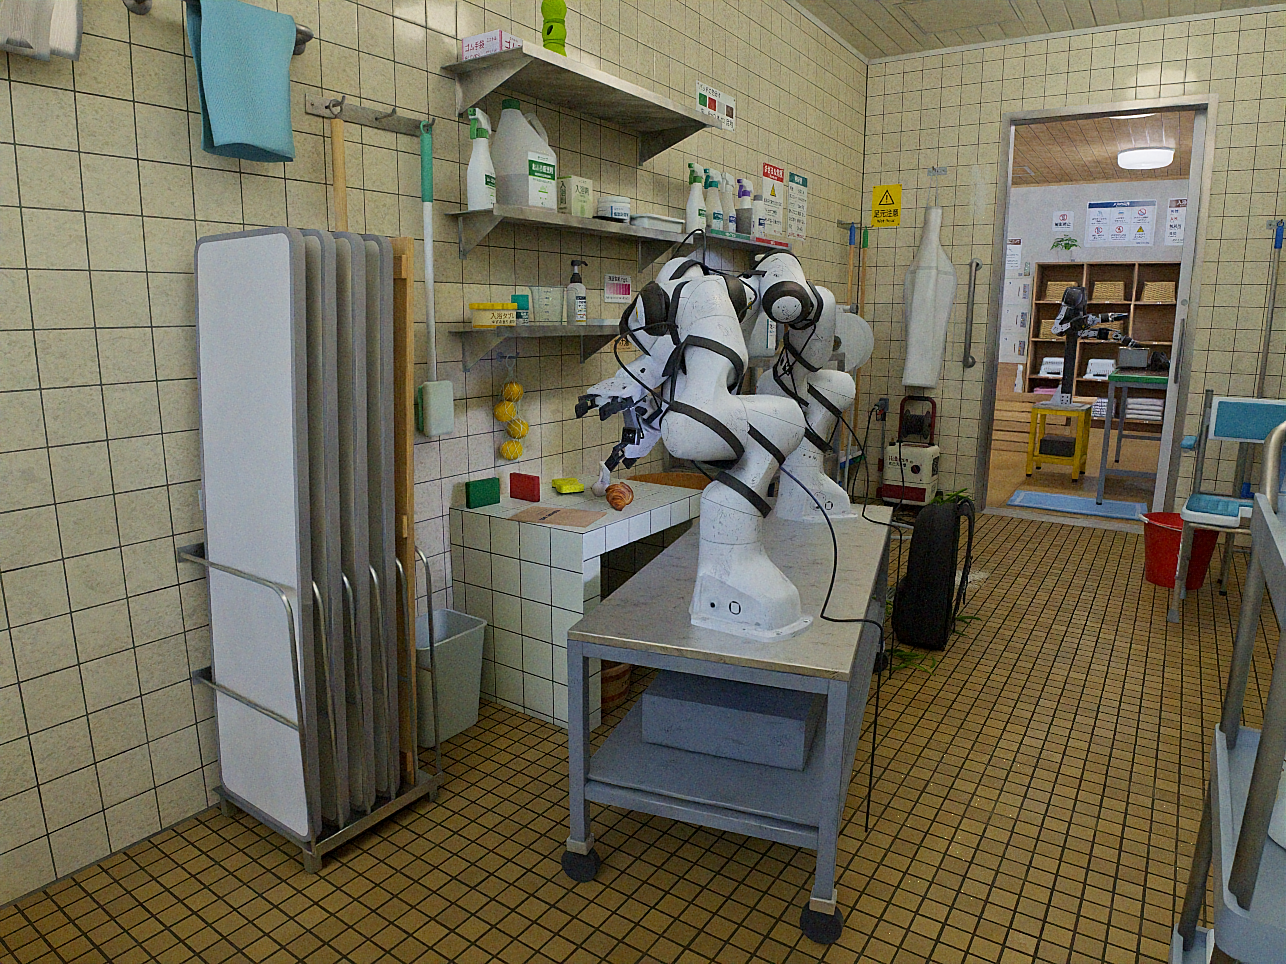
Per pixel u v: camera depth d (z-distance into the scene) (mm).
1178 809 1659
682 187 2898
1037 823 1626
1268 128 3329
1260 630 2634
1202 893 1088
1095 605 2895
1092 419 7754
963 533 3894
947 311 4232
